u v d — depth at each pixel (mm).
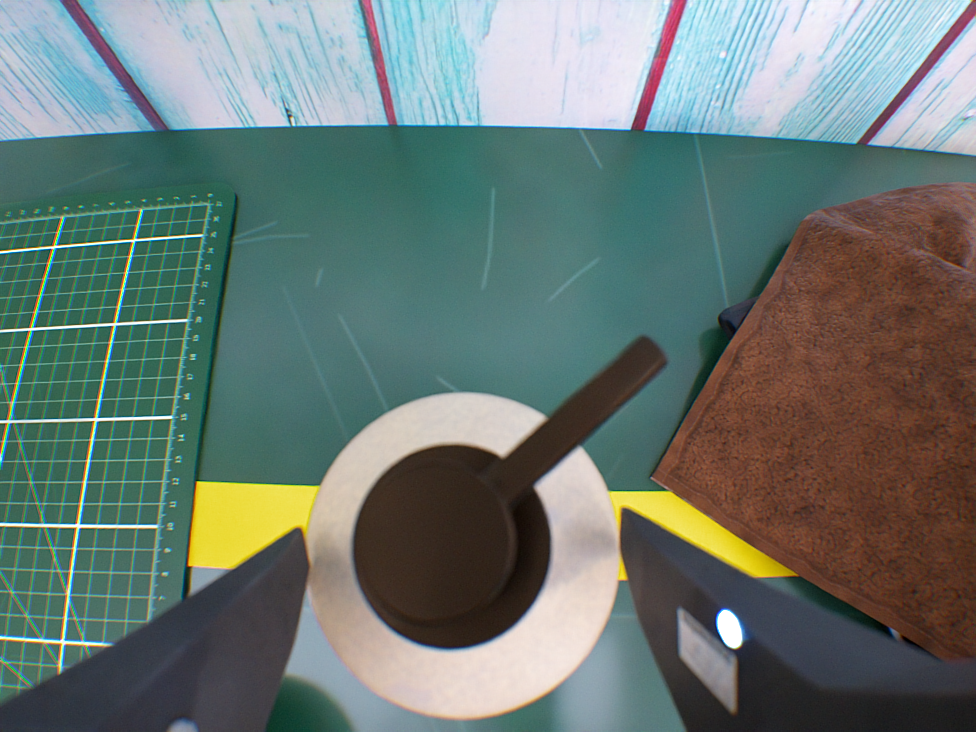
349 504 106
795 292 243
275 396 249
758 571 220
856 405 215
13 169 301
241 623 78
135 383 249
